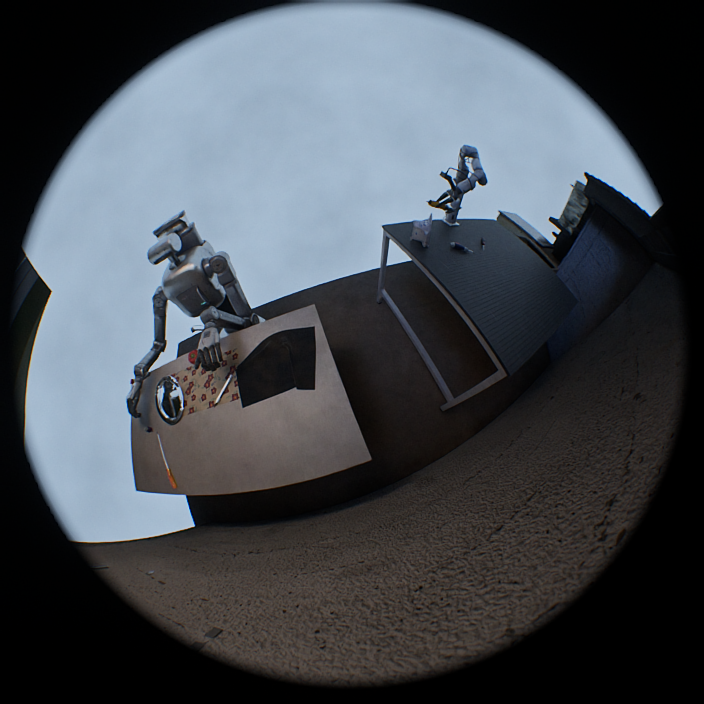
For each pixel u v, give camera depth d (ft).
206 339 2.322
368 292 6.964
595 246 2.359
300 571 1.066
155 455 1.950
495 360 2.493
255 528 2.714
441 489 2.265
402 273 7.468
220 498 3.551
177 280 2.543
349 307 6.637
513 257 3.719
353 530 1.993
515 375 5.045
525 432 2.126
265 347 2.920
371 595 0.583
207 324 2.477
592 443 0.614
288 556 1.426
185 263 2.515
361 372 5.449
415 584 0.588
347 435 2.314
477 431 4.352
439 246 3.729
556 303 2.918
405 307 6.561
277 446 2.243
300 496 3.794
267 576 0.932
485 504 1.231
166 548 0.925
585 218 3.146
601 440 0.523
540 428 1.831
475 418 4.545
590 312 3.027
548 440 1.385
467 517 1.186
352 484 3.958
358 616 0.371
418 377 5.290
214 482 1.904
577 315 3.738
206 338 2.336
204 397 2.568
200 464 2.017
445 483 2.414
